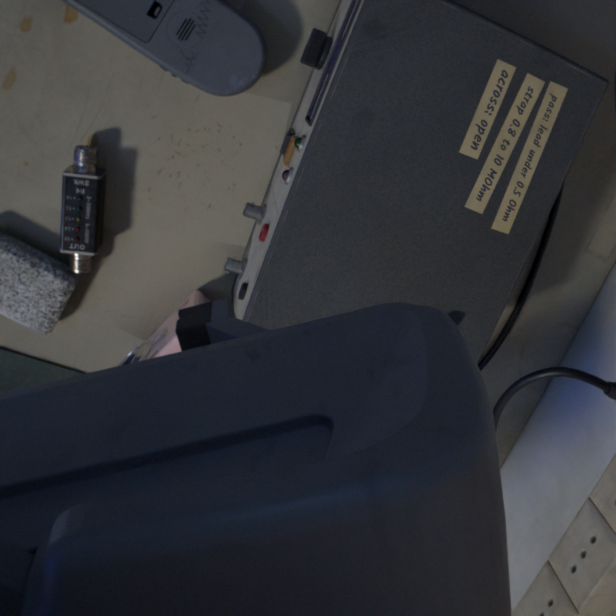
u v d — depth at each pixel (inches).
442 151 15.14
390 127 14.66
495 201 15.90
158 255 18.79
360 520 3.21
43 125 16.71
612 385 15.44
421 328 5.08
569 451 21.68
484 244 16.26
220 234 19.00
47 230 17.75
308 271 15.48
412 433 3.64
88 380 5.29
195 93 17.38
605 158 20.91
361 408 4.43
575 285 22.42
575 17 18.96
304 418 4.49
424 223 15.70
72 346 19.15
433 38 14.12
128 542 3.01
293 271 15.39
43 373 19.13
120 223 18.19
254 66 16.51
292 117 18.25
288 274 15.39
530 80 14.96
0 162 16.77
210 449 4.41
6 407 5.06
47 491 4.20
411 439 3.58
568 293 22.47
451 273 16.34
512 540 22.77
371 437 3.99
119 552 2.99
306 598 3.31
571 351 23.33
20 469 4.29
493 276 16.64
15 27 15.64
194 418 4.61
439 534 3.44
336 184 14.86
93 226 17.09
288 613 3.32
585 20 19.06
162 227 18.52
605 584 16.73
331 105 14.18
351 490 3.23
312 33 16.08
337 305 15.97
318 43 16.15
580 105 15.47
